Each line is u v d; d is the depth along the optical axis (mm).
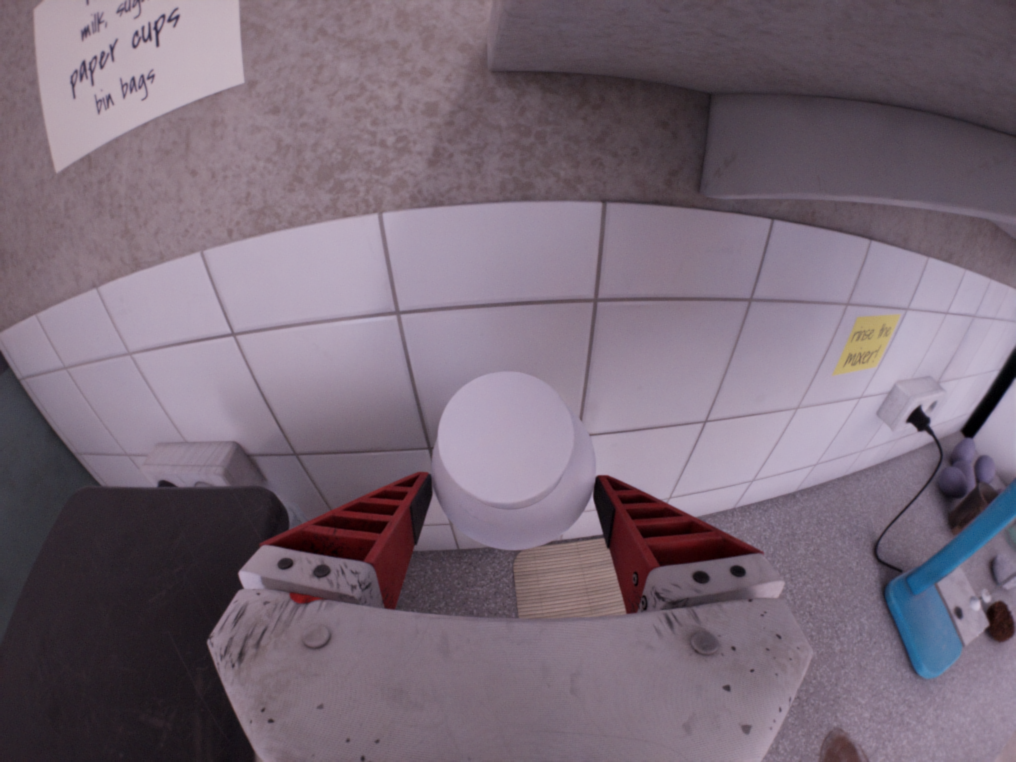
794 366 315
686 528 108
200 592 103
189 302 214
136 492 137
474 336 264
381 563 90
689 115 181
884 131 73
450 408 112
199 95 134
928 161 60
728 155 173
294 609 60
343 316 242
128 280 190
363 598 76
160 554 112
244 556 120
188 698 70
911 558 351
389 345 261
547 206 210
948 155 52
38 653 52
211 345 240
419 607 399
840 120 91
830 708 235
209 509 135
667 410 333
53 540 100
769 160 141
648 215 217
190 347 237
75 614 76
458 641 58
